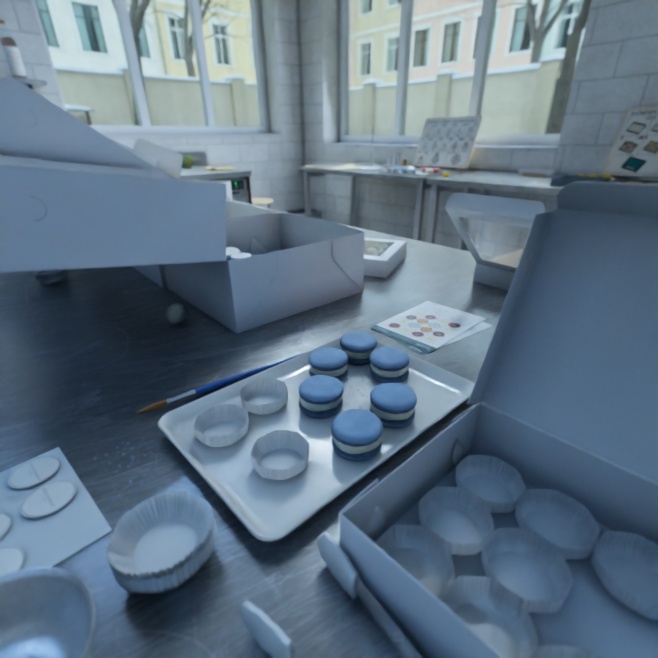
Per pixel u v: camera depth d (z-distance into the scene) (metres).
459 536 0.299
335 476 0.350
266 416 0.424
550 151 2.450
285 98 3.754
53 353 0.555
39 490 0.341
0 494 0.341
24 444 0.396
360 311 0.670
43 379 0.497
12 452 0.387
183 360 0.533
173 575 0.252
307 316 0.655
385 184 3.421
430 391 0.461
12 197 0.393
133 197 0.457
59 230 0.424
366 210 3.661
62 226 0.424
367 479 0.349
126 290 0.769
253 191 3.835
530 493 0.318
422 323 0.623
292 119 3.864
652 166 2.046
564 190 0.301
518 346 0.335
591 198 0.294
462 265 0.887
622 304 0.291
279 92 3.699
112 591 0.270
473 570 0.277
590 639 0.242
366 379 0.484
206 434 0.399
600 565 0.265
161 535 0.285
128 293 0.755
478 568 0.279
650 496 0.279
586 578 0.273
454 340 0.574
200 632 0.247
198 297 0.669
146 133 3.290
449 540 0.296
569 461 0.311
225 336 0.594
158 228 0.484
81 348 0.566
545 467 0.327
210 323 0.635
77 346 0.572
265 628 0.225
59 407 0.447
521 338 0.333
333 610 0.256
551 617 0.252
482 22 2.706
